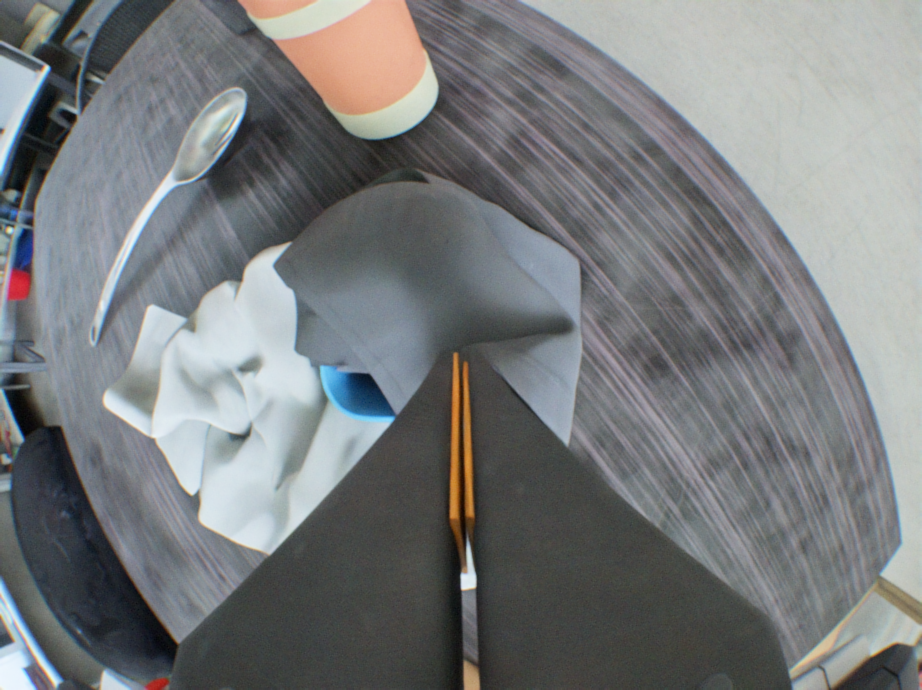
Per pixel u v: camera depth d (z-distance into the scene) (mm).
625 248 221
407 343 134
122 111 312
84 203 316
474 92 235
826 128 138
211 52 283
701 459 212
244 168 263
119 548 295
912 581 171
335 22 126
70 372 310
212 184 268
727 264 210
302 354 144
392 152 243
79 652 616
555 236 227
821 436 195
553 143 227
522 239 217
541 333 139
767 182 235
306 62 152
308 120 254
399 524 50
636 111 219
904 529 202
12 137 474
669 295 216
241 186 262
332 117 251
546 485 55
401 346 135
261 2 99
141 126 297
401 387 135
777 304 204
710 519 209
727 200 209
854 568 179
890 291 158
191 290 268
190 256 270
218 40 282
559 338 129
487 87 234
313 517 52
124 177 297
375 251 133
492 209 220
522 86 230
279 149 258
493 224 221
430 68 212
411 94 206
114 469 290
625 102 220
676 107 268
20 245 1400
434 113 239
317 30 127
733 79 184
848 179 147
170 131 284
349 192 247
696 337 214
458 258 131
